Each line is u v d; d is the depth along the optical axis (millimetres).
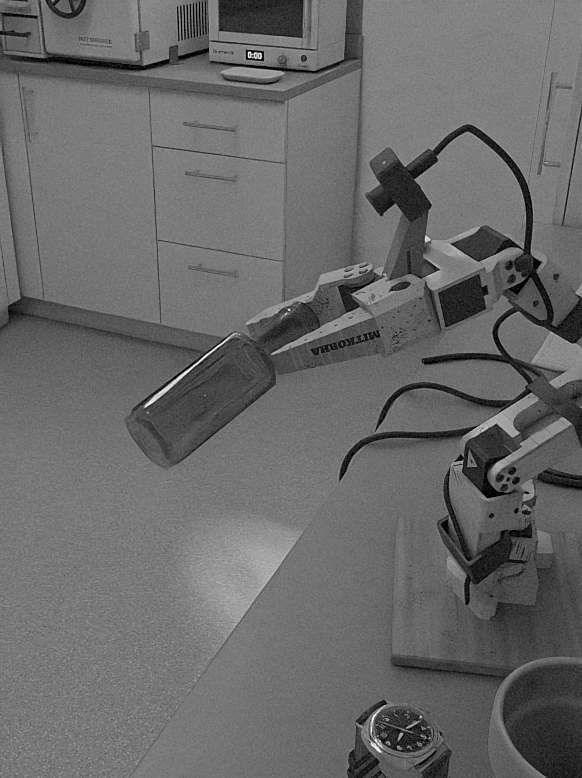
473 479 683
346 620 732
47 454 2625
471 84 3034
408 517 853
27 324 3391
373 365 3154
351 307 600
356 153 3280
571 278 601
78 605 2080
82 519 2360
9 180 3160
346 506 867
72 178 3054
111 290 3185
